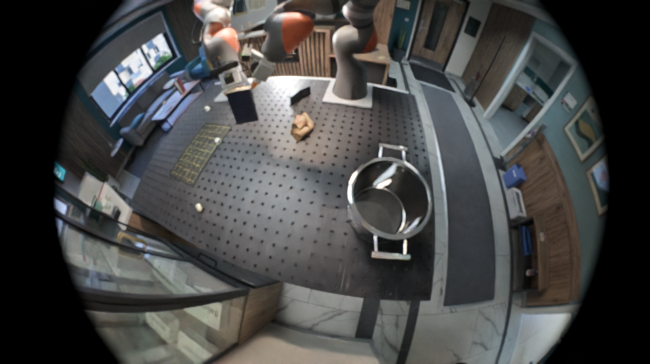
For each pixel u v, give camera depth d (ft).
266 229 2.076
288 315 3.642
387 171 1.938
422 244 1.936
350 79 2.819
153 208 2.085
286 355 1.998
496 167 5.978
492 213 4.899
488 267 3.942
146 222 2.403
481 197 5.233
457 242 4.491
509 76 4.859
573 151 1.693
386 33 5.936
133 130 5.282
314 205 2.199
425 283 1.696
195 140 2.817
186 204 2.159
